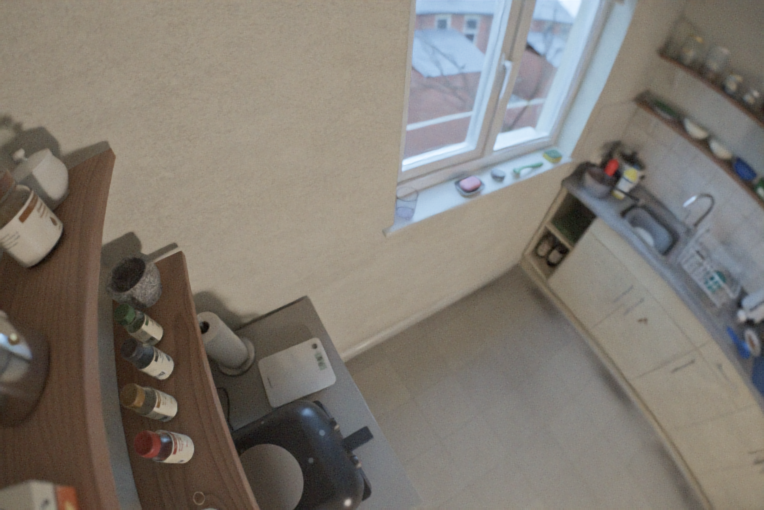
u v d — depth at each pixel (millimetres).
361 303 1368
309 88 531
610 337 1621
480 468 1466
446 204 1095
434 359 1846
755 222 934
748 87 661
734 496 847
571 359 1822
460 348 1887
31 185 247
